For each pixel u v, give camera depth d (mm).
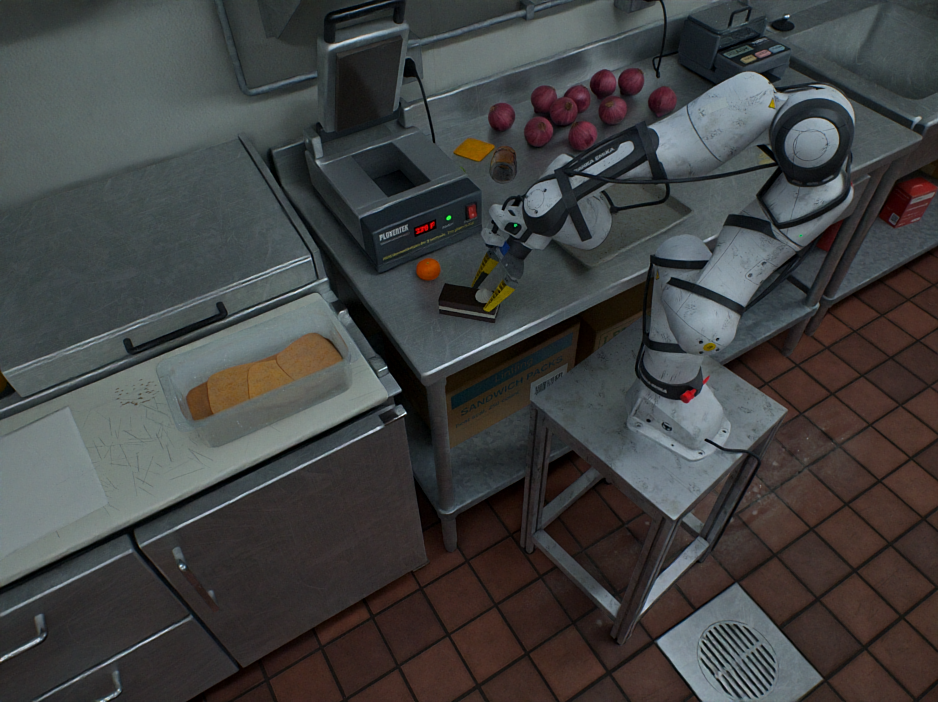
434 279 1517
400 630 1914
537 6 1823
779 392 2425
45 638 1161
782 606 1938
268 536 1397
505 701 1792
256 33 1523
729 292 1141
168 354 1361
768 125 1045
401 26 1393
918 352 2532
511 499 2171
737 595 1961
